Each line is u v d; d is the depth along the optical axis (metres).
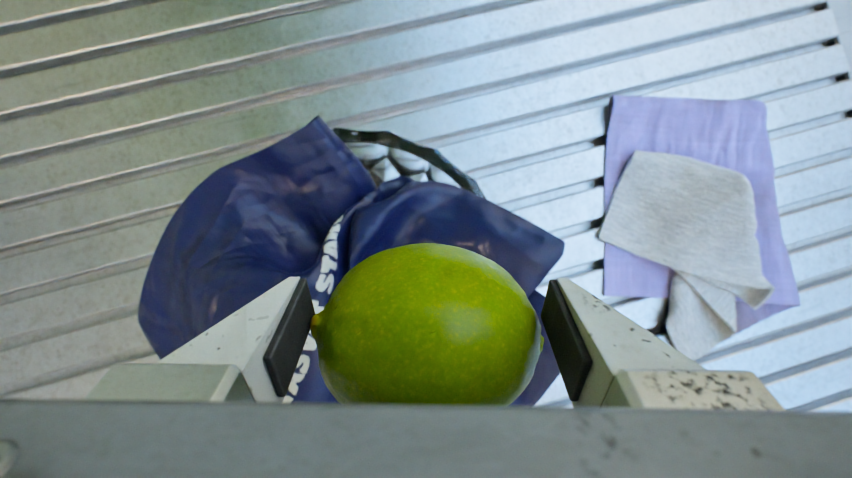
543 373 0.225
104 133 0.316
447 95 0.341
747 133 0.336
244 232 0.235
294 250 0.250
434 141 0.346
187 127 0.320
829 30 0.365
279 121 0.325
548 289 0.105
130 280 0.312
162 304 0.241
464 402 0.089
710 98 0.354
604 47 0.348
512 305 0.098
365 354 0.089
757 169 0.335
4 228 0.306
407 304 0.090
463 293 0.093
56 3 0.316
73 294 0.308
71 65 0.315
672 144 0.342
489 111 0.338
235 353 0.079
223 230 0.235
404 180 0.264
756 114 0.334
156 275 0.242
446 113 0.336
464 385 0.087
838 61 0.364
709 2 0.358
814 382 0.349
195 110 0.321
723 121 0.338
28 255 0.307
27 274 0.306
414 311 0.089
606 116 0.346
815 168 0.358
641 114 0.338
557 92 0.344
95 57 0.328
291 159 0.232
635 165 0.332
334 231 0.228
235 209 0.241
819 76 0.362
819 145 0.359
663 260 0.329
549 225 0.338
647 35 0.352
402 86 0.334
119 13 0.320
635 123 0.341
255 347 0.080
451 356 0.087
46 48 0.314
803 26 0.363
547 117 0.354
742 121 0.336
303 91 0.337
